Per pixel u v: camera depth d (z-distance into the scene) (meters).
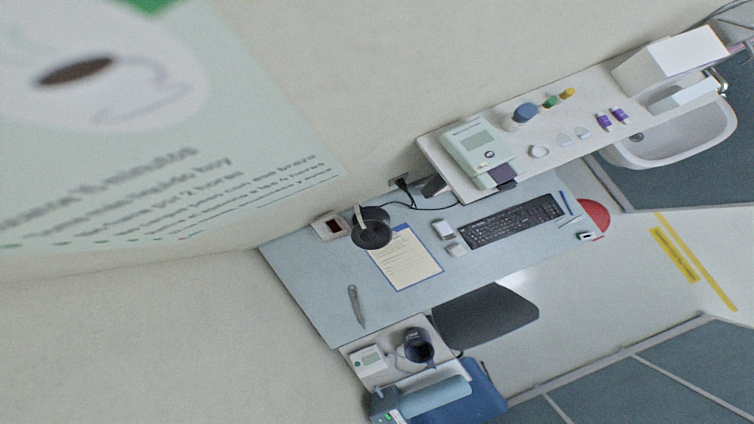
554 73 0.445
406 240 1.028
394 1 0.172
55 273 0.413
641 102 0.486
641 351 1.648
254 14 0.143
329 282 1.024
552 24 0.283
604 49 0.429
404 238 1.028
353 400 0.967
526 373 1.735
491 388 1.301
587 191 1.795
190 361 0.539
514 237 1.032
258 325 0.786
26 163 0.178
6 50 0.114
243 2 0.135
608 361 1.671
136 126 0.185
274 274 1.064
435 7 0.192
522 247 1.030
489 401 1.287
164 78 0.157
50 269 0.388
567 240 1.031
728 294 1.760
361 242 0.657
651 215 1.786
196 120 0.204
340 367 1.039
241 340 0.692
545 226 1.034
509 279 1.766
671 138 1.085
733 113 0.954
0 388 0.318
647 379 1.452
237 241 0.768
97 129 0.174
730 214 1.786
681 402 1.269
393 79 0.262
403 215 1.036
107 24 0.119
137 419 0.408
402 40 0.212
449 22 0.214
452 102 0.386
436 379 1.041
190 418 0.472
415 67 0.257
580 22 0.305
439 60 0.263
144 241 0.431
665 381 1.401
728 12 0.468
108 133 0.181
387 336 1.062
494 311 1.096
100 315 0.455
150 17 0.124
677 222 1.784
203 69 0.162
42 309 0.396
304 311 1.018
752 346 1.395
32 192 0.208
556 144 0.482
